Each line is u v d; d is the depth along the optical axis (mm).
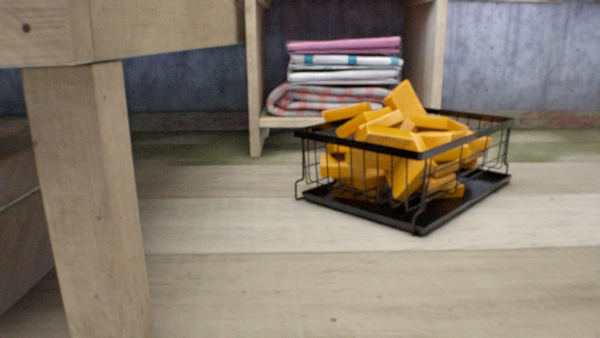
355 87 1324
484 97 1620
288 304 567
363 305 563
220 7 945
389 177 857
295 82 1250
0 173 534
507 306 554
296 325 525
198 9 729
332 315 543
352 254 697
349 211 845
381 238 750
